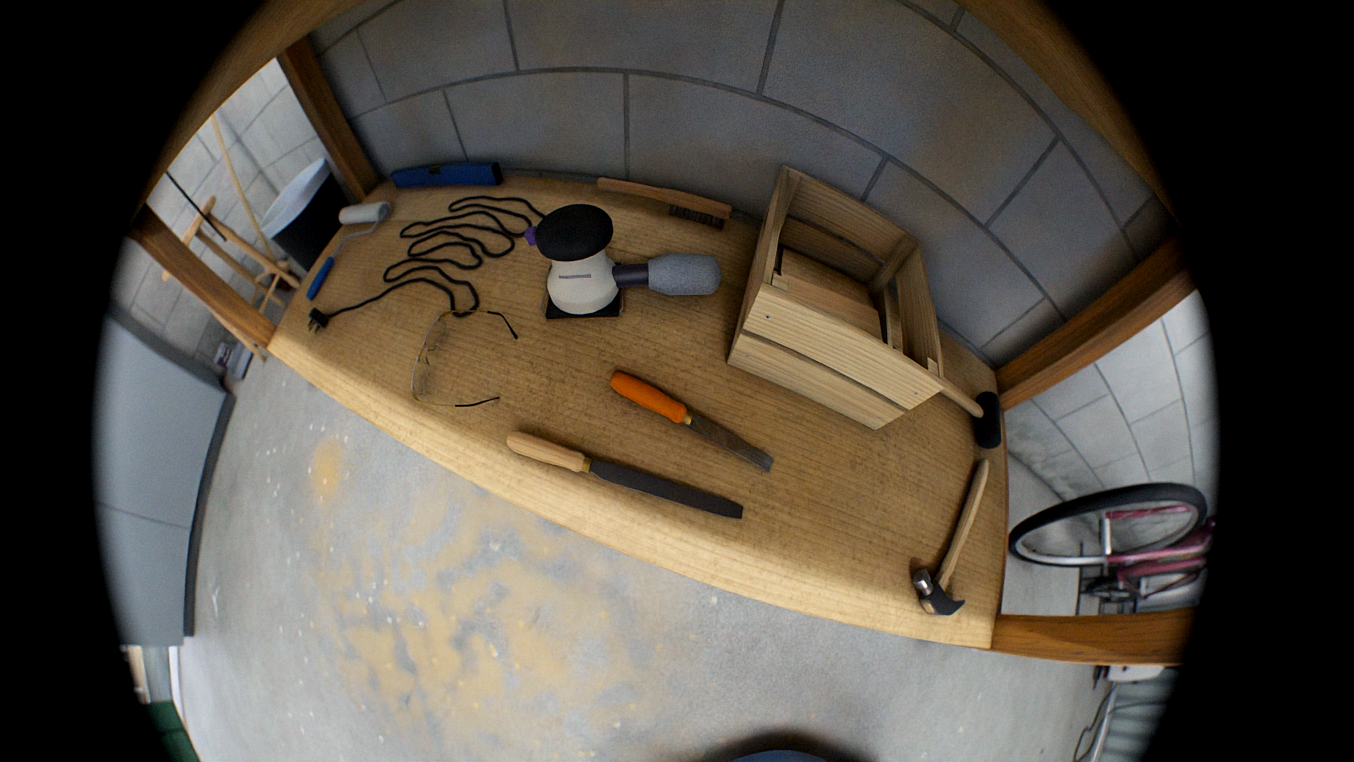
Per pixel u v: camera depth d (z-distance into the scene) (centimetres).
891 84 21.9
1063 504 33.2
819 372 37.5
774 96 32.0
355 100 34.2
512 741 47.1
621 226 51.3
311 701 40.9
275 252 74.3
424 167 52.1
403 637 50.7
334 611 49.7
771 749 48.7
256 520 51.9
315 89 22.9
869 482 40.8
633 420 41.6
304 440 60.3
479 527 58.5
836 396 40.2
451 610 53.6
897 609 35.9
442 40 26.7
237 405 61.3
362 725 42.5
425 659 50.0
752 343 38.2
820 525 39.0
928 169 29.4
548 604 55.6
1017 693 46.9
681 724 50.3
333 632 48.1
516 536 58.6
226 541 47.3
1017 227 25.5
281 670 41.1
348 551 54.2
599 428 41.1
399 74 31.4
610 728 49.5
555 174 57.5
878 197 38.7
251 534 50.4
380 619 51.1
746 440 41.6
